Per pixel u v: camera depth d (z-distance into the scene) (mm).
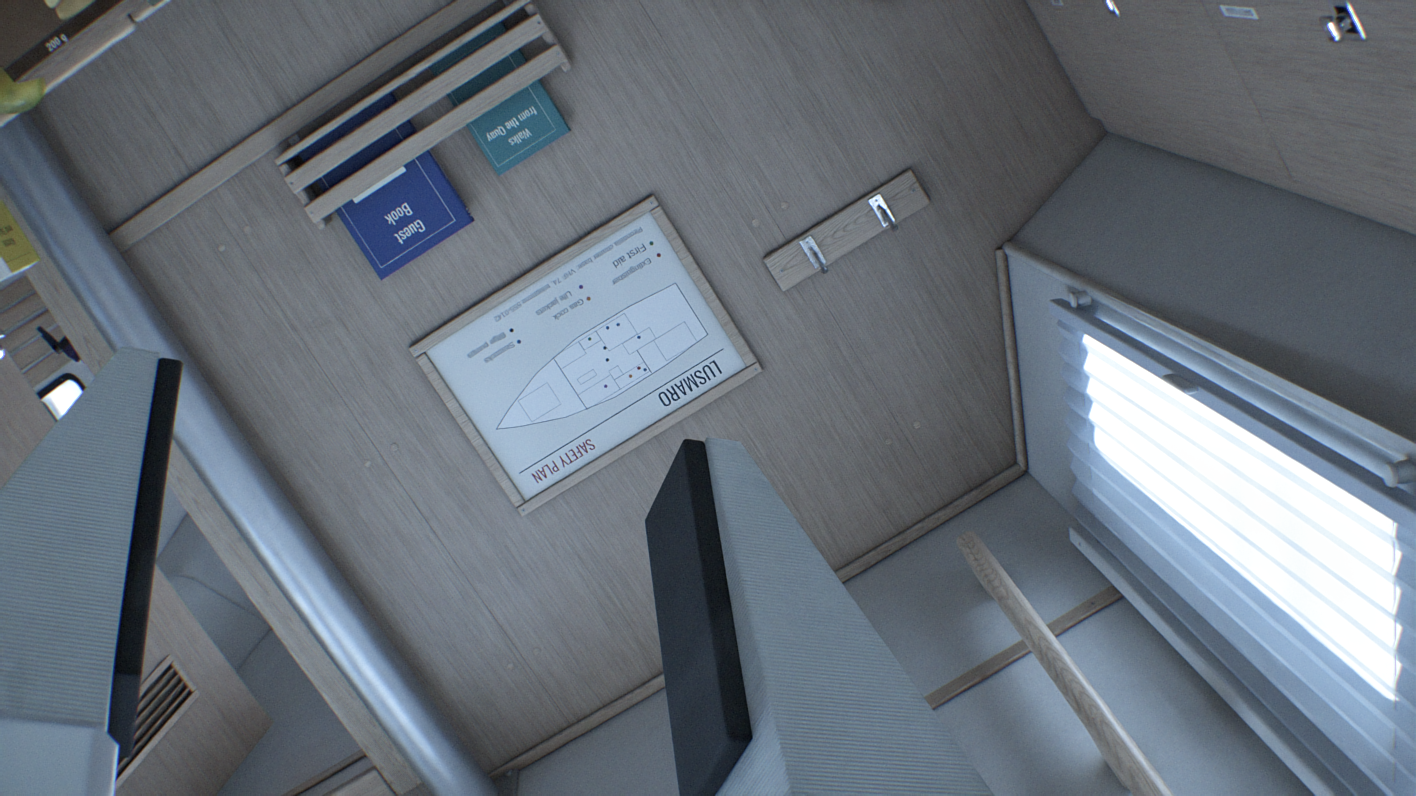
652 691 2598
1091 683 1889
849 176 2424
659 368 2476
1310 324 1500
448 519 2521
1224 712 1680
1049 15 2279
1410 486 1235
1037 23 2381
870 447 2531
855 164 2420
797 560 130
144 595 109
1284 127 1584
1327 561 1369
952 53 2386
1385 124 1320
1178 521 1790
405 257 2376
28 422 2954
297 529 2418
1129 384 1889
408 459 2493
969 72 2394
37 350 4216
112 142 2344
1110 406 1965
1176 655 1835
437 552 2533
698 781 123
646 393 2484
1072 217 2296
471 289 2434
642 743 2457
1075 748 1787
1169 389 1737
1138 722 1759
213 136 2353
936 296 2477
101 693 98
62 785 89
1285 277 1610
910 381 2508
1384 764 1310
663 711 2520
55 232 2259
